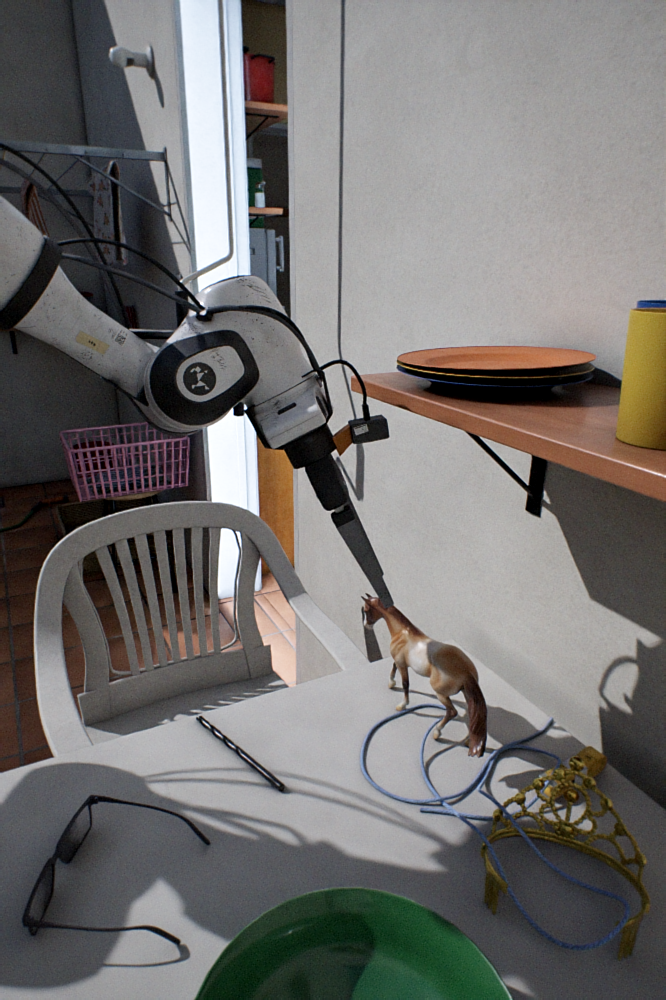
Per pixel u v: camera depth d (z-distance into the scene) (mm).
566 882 640
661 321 463
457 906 616
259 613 2531
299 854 669
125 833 692
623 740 818
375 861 662
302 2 1234
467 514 1031
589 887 622
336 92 1177
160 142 2248
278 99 3872
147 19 2151
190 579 2797
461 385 686
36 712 1973
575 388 733
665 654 742
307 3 1218
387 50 1023
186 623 1385
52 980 551
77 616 1267
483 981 492
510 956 572
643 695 779
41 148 2062
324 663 1672
